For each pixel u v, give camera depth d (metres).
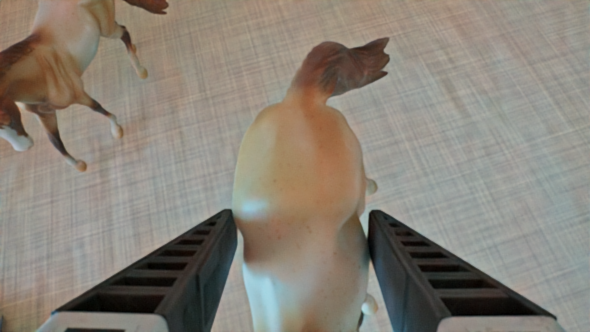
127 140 0.384
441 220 0.326
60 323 0.073
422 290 0.087
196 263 0.101
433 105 0.374
